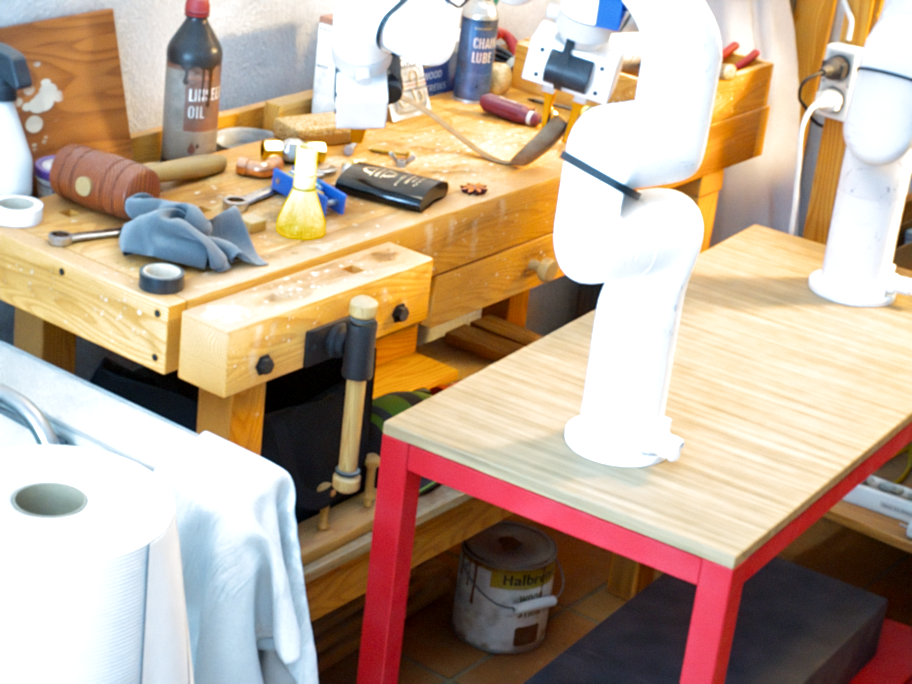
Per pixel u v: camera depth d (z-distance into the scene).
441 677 3.195
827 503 2.383
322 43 2.929
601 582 3.523
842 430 2.488
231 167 2.705
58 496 1.900
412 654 3.245
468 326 3.430
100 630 1.811
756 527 2.228
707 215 3.221
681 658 2.843
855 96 2.732
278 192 2.624
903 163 2.836
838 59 3.112
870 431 2.494
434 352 3.361
